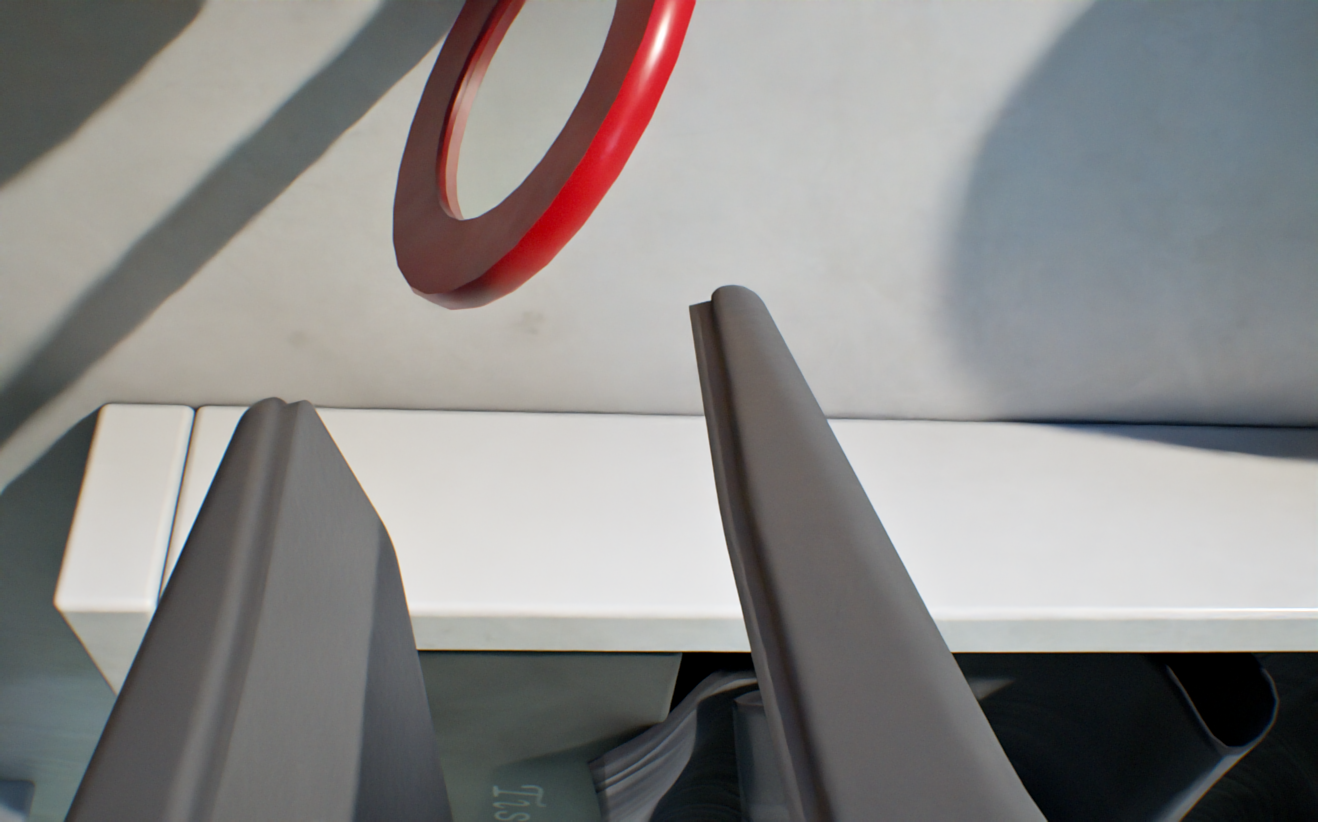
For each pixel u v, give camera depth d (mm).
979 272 151
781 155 135
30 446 176
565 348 161
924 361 165
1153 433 177
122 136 130
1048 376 169
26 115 127
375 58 123
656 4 84
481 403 170
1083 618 162
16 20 118
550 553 160
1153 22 122
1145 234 147
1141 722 208
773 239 146
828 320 158
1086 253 149
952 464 172
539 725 193
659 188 138
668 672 178
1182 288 155
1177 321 160
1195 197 142
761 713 194
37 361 160
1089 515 169
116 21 118
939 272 151
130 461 162
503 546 160
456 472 165
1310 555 168
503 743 199
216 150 132
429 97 113
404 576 156
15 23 118
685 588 158
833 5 119
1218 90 129
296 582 55
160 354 160
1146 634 166
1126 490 172
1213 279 154
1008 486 170
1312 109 131
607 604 157
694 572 160
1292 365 169
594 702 186
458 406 171
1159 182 140
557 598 156
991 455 173
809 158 135
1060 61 125
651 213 142
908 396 172
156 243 143
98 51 121
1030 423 177
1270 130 134
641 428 171
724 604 158
